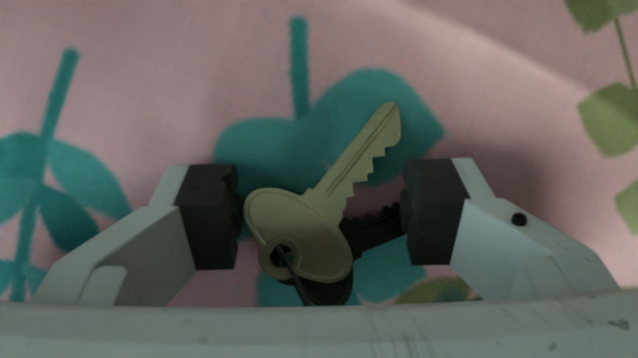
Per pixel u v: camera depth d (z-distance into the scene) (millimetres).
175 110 102
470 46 103
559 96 105
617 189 109
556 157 107
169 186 85
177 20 99
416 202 83
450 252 87
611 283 58
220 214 81
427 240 85
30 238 104
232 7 99
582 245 65
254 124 103
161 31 99
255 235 100
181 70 101
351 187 101
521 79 104
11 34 98
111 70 100
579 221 109
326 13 100
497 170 107
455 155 106
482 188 81
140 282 75
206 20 99
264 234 100
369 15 101
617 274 112
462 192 80
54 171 102
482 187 81
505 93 104
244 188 105
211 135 103
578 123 106
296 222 101
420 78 103
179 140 103
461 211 80
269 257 100
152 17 99
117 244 69
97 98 100
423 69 103
